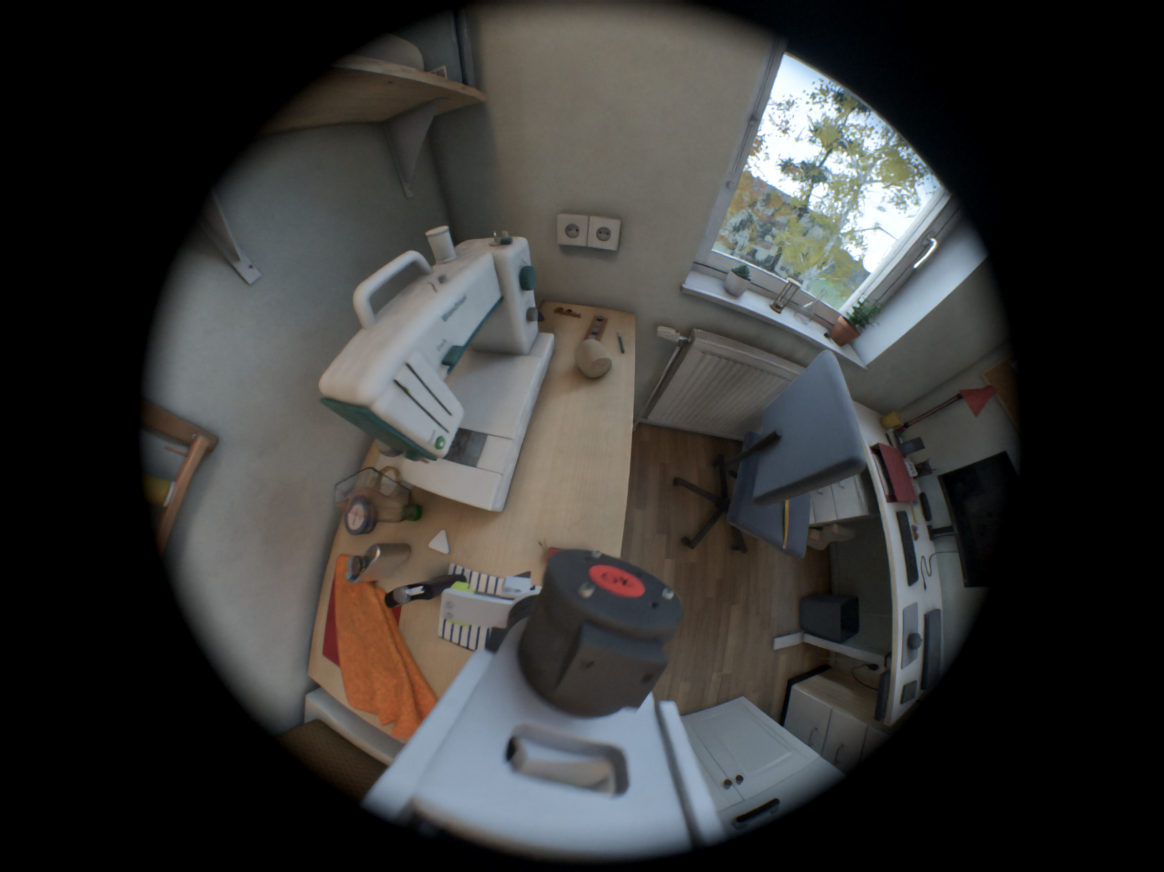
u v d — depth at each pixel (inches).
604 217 15.99
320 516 10.03
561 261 21.62
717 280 23.51
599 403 18.25
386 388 5.58
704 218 14.23
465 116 7.51
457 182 13.19
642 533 39.02
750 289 24.00
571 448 16.16
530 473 15.06
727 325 24.39
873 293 14.72
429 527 12.54
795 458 15.01
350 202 6.72
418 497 13.46
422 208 12.84
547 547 12.71
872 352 18.17
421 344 6.75
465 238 19.19
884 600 15.40
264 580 4.58
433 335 7.27
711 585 33.55
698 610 31.18
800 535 21.58
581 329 23.04
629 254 19.64
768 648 25.02
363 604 8.67
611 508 14.16
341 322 10.29
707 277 23.50
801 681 17.65
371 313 6.02
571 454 15.93
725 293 21.50
